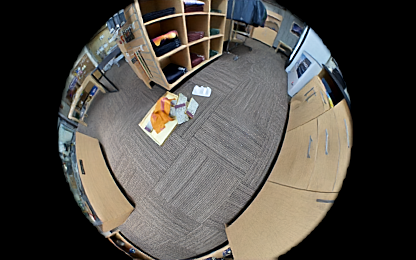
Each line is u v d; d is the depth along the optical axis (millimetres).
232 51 1327
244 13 337
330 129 144
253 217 367
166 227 496
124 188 610
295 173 335
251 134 802
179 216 563
